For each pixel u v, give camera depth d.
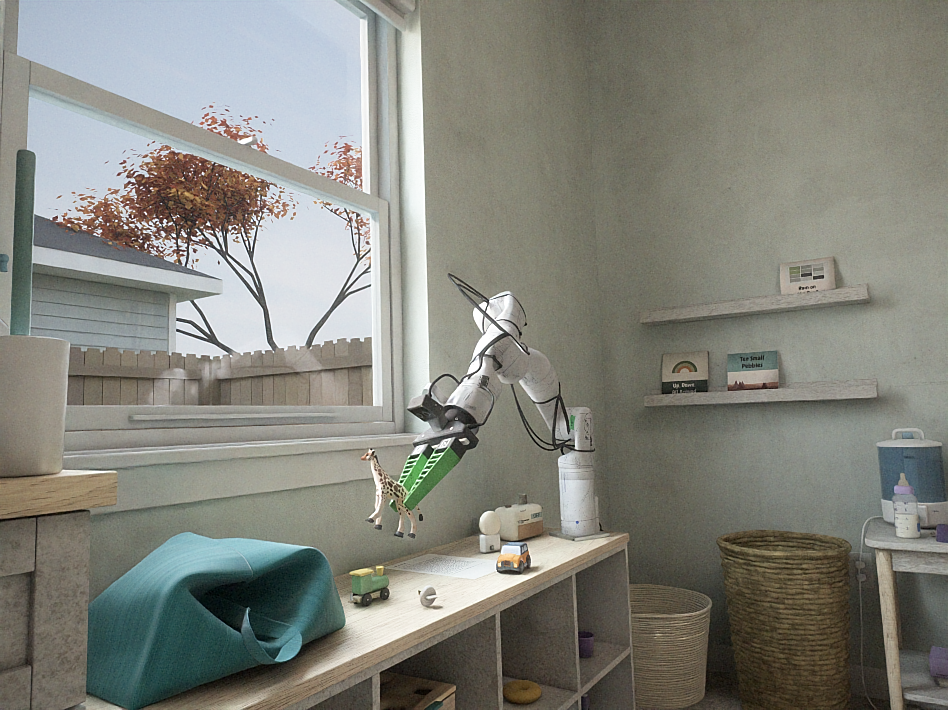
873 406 2.210
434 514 1.703
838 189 2.308
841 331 2.275
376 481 1.028
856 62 2.303
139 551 1.051
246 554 0.944
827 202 2.324
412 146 1.813
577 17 2.815
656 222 2.656
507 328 1.311
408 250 1.797
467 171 1.971
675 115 2.642
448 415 1.118
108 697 0.771
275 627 0.899
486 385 1.154
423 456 1.092
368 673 0.921
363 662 0.906
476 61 2.068
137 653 0.779
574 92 2.720
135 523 1.049
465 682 1.231
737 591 2.061
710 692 2.227
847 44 2.322
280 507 1.292
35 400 0.527
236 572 0.875
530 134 2.347
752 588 2.005
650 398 2.515
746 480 2.410
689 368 2.516
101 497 0.544
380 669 0.942
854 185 2.282
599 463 2.631
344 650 0.924
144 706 0.754
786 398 2.258
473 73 2.047
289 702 0.797
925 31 2.198
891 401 2.183
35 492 0.503
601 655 1.677
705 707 2.114
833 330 2.288
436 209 1.820
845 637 1.971
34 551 0.514
